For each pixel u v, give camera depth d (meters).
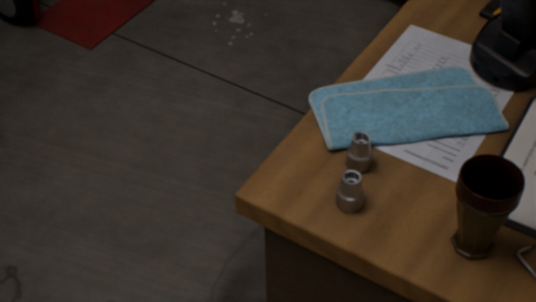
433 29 1.083
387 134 0.924
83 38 2.402
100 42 2.393
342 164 0.902
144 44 2.383
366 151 0.872
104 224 1.876
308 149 0.921
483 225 0.751
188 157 2.031
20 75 2.291
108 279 1.760
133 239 1.840
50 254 1.815
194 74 2.274
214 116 2.142
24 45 2.395
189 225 1.867
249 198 0.868
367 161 0.880
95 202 1.927
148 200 1.927
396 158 0.906
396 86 0.994
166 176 1.984
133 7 2.515
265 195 0.870
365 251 0.811
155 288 1.739
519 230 0.823
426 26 1.088
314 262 0.885
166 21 2.466
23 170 2.012
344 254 0.821
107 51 2.363
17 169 2.015
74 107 2.183
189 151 2.046
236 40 2.386
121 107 2.178
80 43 2.384
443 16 1.104
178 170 1.998
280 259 0.925
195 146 2.059
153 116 2.148
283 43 2.369
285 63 2.300
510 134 0.930
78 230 1.864
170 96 2.206
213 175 1.982
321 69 2.275
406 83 0.998
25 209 1.916
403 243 0.817
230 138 2.078
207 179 1.973
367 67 1.027
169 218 1.884
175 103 2.184
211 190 1.946
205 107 2.169
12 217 1.899
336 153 0.915
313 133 0.940
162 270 1.774
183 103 2.183
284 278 0.948
